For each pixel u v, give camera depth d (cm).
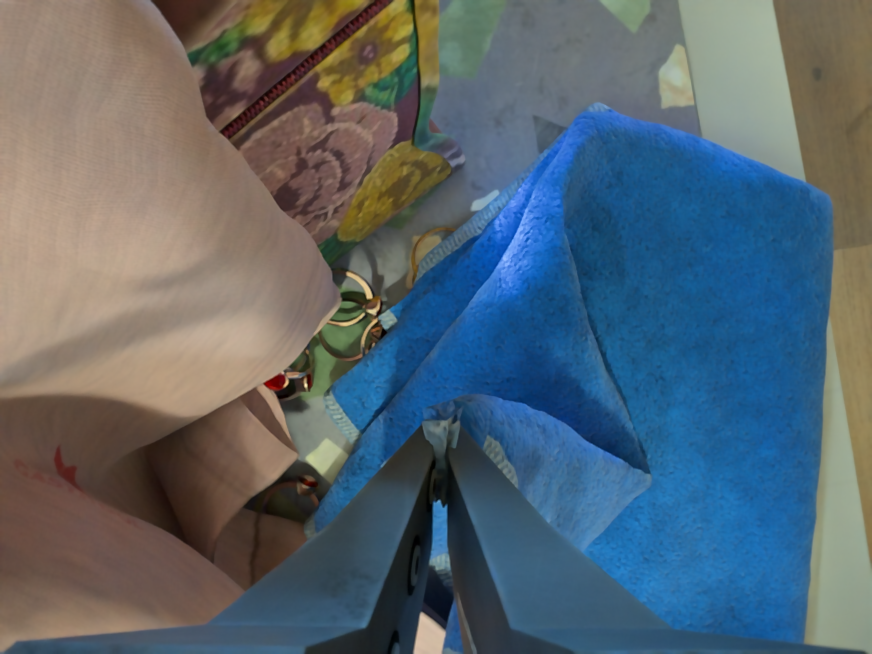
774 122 21.2
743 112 21.3
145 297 11.3
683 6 21.3
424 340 20.0
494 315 18.1
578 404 18.5
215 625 6.7
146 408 16.3
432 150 18.5
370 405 20.6
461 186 21.5
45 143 8.0
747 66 21.2
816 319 19.6
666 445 20.0
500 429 12.6
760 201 19.3
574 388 18.3
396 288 21.6
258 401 20.4
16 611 11.5
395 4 12.3
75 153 8.2
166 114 8.5
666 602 19.8
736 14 21.3
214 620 7.0
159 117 8.4
